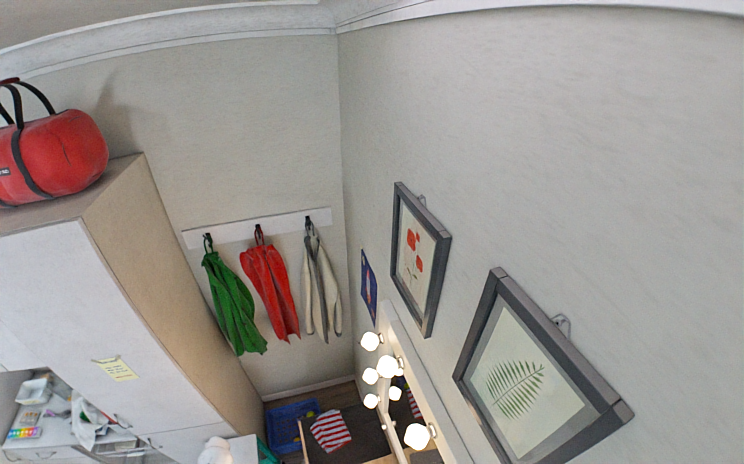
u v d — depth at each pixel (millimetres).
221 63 910
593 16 186
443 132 454
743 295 125
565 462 265
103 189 690
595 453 244
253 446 1320
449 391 595
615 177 207
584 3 180
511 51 282
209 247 1225
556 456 278
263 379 1995
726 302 135
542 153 278
